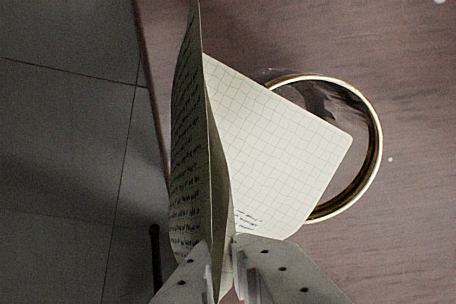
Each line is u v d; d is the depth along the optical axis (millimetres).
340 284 352
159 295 93
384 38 277
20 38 680
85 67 707
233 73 190
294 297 87
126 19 685
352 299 359
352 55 279
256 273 100
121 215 819
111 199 804
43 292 870
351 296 358
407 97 294
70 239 829
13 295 866
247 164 196
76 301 886
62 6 668
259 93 187
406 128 303
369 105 195
